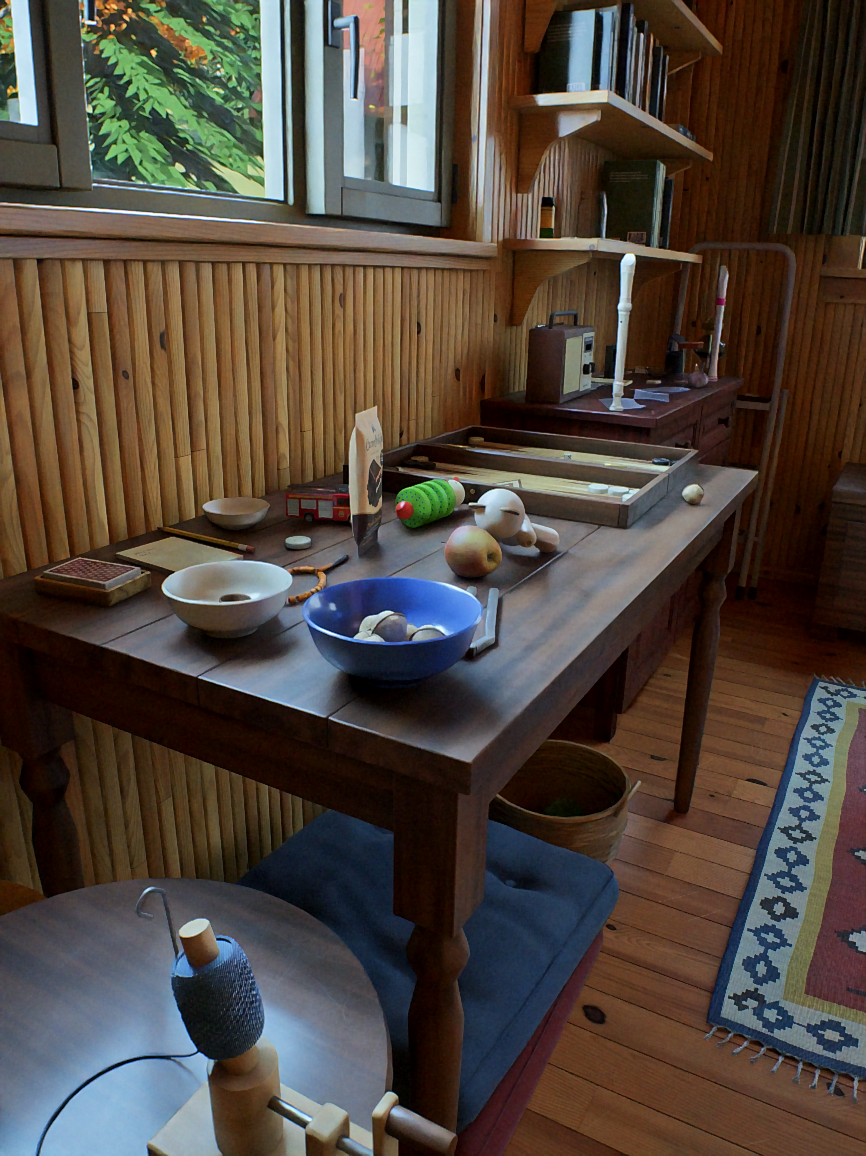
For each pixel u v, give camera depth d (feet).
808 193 9.080
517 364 7.107
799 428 10.204
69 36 3.223
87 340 3.437
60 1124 1.747
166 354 3.821
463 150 5.931
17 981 2.113
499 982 3.640
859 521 8.452
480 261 6.093
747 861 5.522
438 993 2.518
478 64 5.706
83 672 2.949
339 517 3.951
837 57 8.565
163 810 4.335
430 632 2.459
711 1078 3.970
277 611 2.724
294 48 4.529
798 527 10.527
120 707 2.901
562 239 6.228
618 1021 4.292
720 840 5.732
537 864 4.427
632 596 3.169
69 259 3.289
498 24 5.846
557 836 5.020
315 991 2.124
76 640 2.704
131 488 3.782
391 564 3.453
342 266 4.838
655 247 8.038
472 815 2.313
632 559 3.584
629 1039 4.185
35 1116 1.761
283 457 4.673
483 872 2.470
